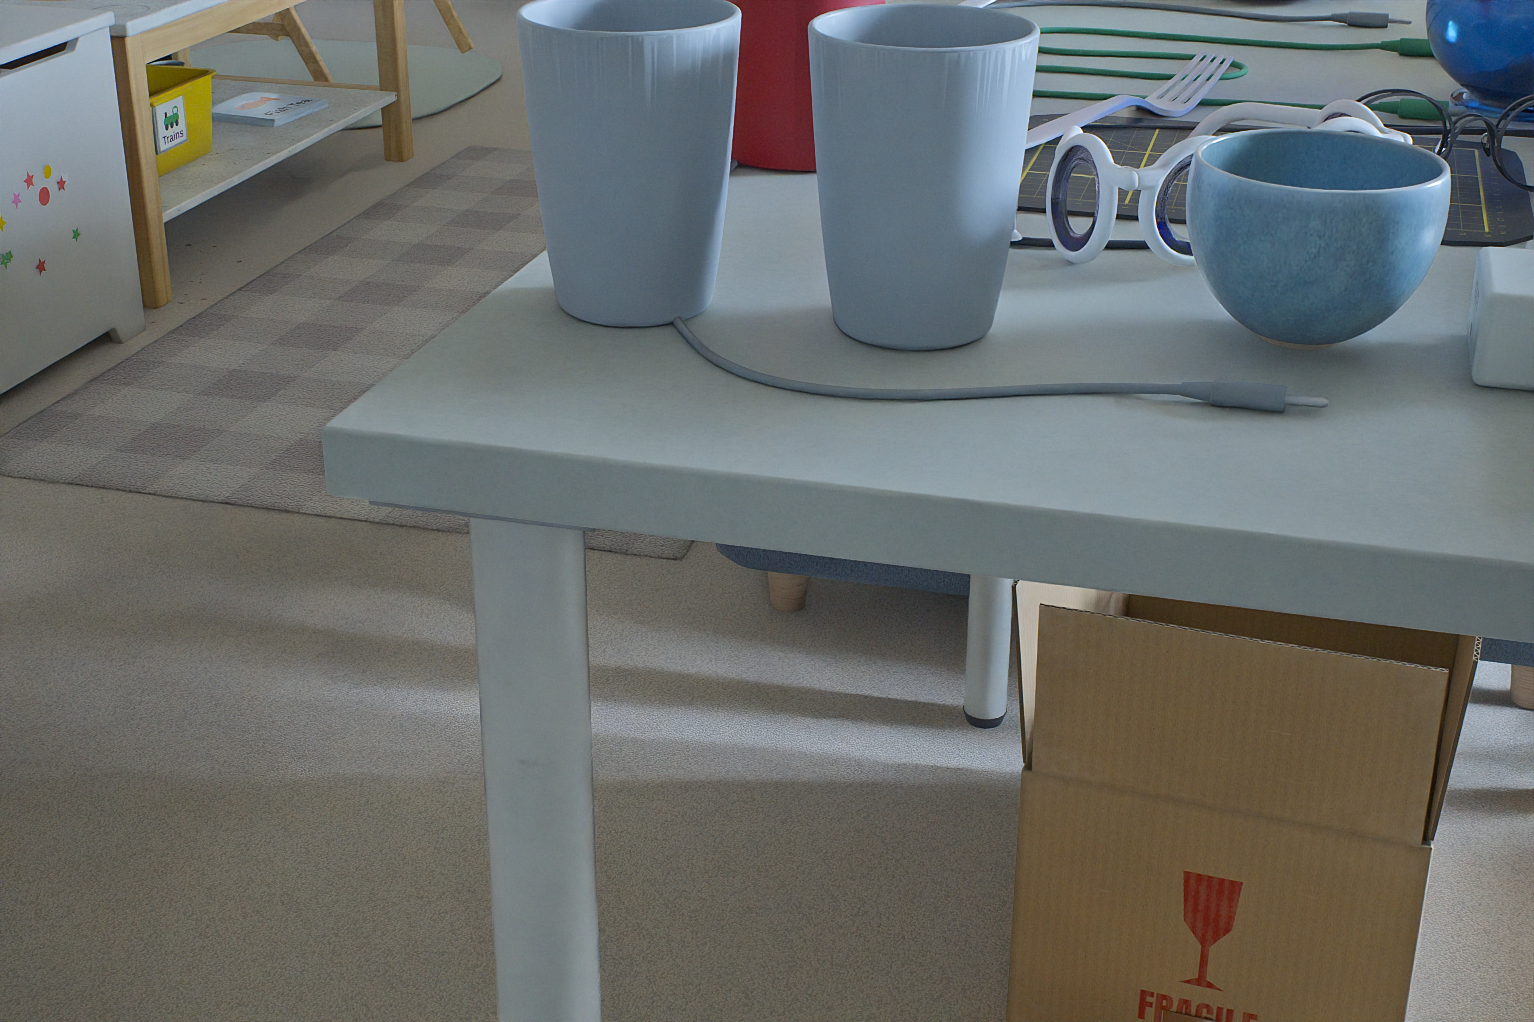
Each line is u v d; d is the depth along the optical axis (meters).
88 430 2.620
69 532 2.350
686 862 1.758
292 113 3.557
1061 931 1.501
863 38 0.755
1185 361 0.735
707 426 0.677
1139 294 0.803
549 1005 0.788
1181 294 0.803
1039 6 1.330
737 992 1.598
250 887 1.721
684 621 2.160
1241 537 0.606
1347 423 0.683
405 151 3.808
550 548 0.713
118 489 2.456
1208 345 0.750
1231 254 0.719
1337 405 0.697
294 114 3.562
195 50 4.618
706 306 0.778
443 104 4.173
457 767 1.895
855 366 0.729
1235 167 0.770
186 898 1.707
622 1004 1.584
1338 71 1.162
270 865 1.751
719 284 0.811
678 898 1.710
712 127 0.738
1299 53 1.205
